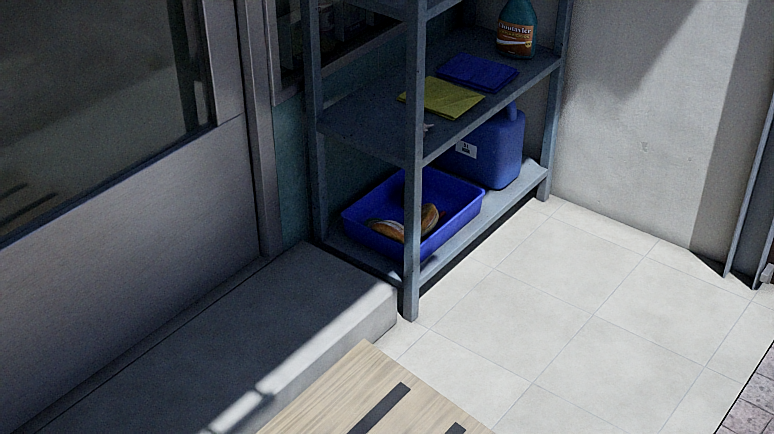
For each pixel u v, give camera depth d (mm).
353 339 2252
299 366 2122
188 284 2242
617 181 2683
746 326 2397
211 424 1988
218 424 1988
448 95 2343
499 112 2601
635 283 2531
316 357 2148
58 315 1945
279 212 2374
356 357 2153
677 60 2387
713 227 2558
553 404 2190
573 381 2247
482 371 2274
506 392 2220
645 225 2696
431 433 2033
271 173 2289
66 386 2041
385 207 2599
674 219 2624
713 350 2329
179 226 2140
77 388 2070
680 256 2622
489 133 2569
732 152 2415
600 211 2773
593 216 2771
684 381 2247
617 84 2530
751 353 2321
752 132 2354
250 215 2334
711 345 2343
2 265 1784
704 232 2583
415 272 2319
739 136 2381
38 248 1838
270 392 2059
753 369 2278
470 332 2381
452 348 2336
